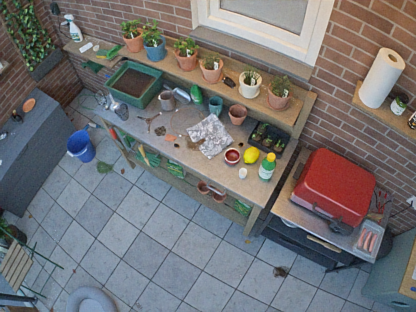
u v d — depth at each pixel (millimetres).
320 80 1125
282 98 1146
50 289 1804
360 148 1306
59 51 2131
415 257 1337
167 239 2075
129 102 1599
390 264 1584
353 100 930
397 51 765
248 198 1339
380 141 1174
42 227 2084
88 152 2285
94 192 2260
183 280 1917
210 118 1533
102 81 2446
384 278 1550
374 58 860
